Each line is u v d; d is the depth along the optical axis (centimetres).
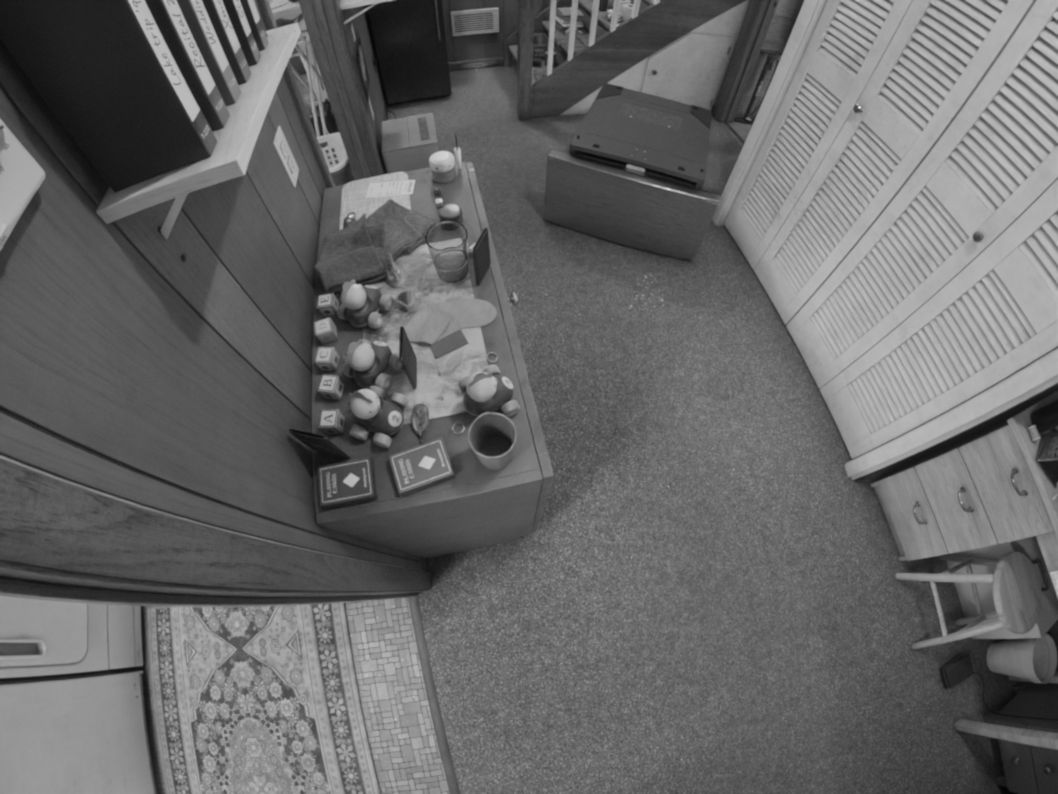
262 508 47.3
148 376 31.1
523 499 78.0
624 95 194.9
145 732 97.4
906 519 132.3
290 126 75.4
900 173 105.8
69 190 21.9
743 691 119.2
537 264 196.5
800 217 158.1
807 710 114.7
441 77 250.2
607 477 152.9
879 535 142.8
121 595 25.9
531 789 105.3
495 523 97.4
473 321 78.5
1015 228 74.2
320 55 136.7
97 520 21.4
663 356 176.4
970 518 103.8
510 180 224.6
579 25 246.5
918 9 76.1
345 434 68.5
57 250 21.1
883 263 123.6
